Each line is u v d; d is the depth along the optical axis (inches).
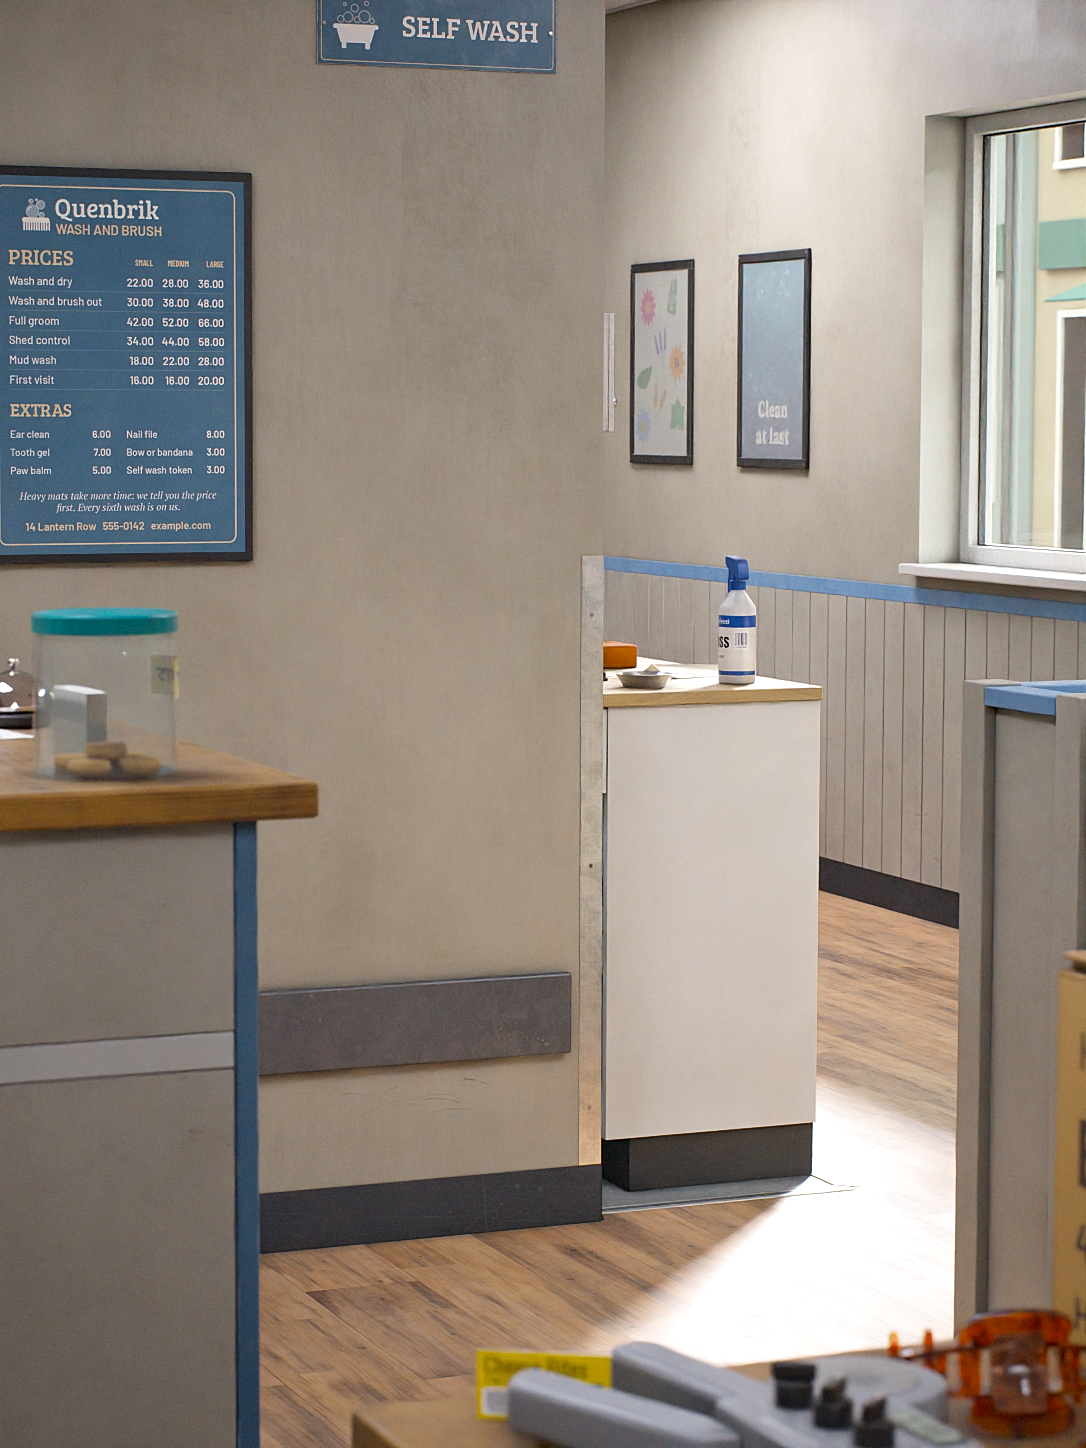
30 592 214.23
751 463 407.22
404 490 223.28
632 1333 204.58
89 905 105.33
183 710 218.74
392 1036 225.43
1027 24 346.77
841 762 388.94
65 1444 106.50
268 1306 210.46
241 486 218.36
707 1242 227.09
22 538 213.15
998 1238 183.96
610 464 446.80
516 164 224.38
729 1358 199.24
